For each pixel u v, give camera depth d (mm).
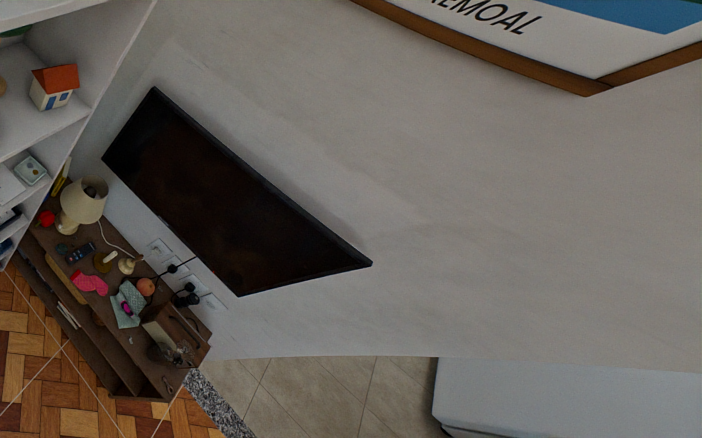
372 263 884
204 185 1108
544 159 712
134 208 1554
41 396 1712
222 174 1043
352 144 868
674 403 1783
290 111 926
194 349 1336
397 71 767
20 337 1835
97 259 1587
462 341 922
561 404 1916
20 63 857
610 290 750
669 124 641
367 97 813
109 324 1440
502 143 729
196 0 975
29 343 1830
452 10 685
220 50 984
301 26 837
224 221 1115
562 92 671
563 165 705
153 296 1562
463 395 2129
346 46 800
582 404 1887
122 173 1375
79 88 827
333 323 1115
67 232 1615
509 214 768
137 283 1535
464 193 789
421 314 946
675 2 591
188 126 1056
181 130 1080
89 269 1558
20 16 391
